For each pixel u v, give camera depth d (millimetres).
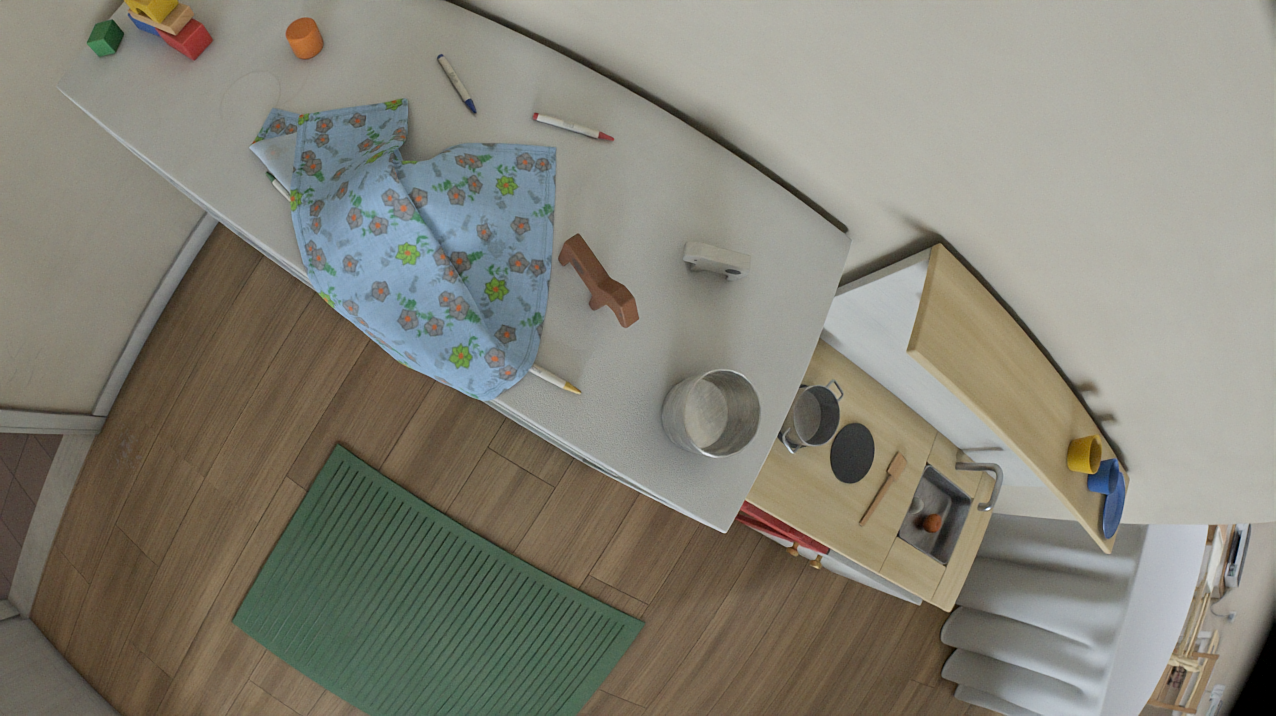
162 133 564
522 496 1214
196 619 1111
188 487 1192
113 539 1145
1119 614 413
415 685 1093
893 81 345
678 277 533
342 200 499
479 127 565
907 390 710
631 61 551
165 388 1246
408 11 601
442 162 506
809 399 748
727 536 1192
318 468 1217
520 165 554
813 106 438
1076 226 278
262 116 567
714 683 1098
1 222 660
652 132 568
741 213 550
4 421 816
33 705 750
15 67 541
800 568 1168
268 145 544
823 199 545
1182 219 153
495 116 568
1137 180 186
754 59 438
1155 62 115
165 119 568
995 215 361
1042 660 617
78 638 1057
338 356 1276
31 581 1084
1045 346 416
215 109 570
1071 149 236
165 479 1193
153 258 1165
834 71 384
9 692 713
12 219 684
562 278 531
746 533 1193
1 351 766
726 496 486
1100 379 354
